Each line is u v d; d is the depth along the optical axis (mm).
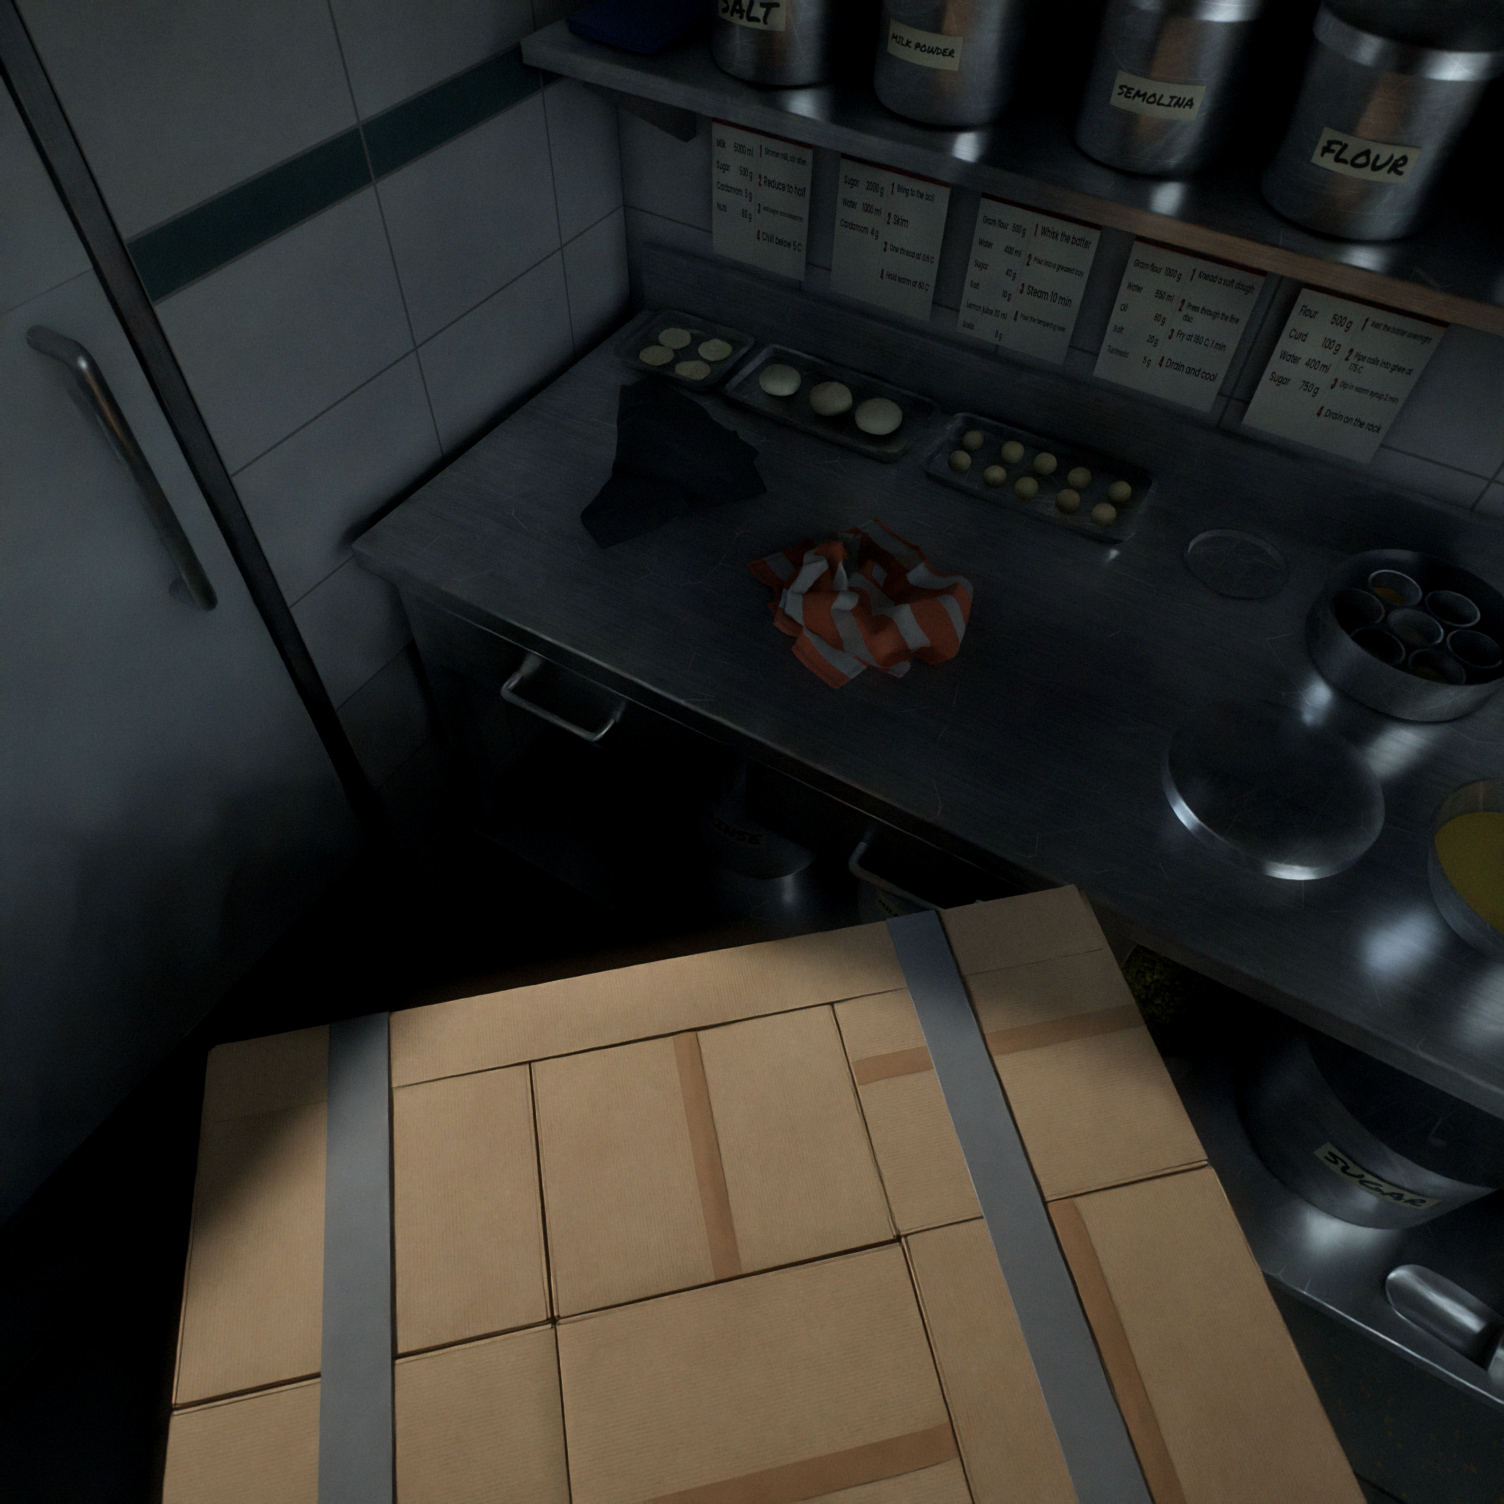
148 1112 1491
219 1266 775
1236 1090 1583
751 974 926
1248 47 912
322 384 1218
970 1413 731
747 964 932
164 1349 1517
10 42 819
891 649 1176
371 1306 760
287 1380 734
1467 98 833
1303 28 1021
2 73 830
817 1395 735
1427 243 930
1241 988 999
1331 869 1033
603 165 1489
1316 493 1303
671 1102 858
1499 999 967
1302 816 1058
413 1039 884
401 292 1264
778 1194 816
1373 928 1009
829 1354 751
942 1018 905
